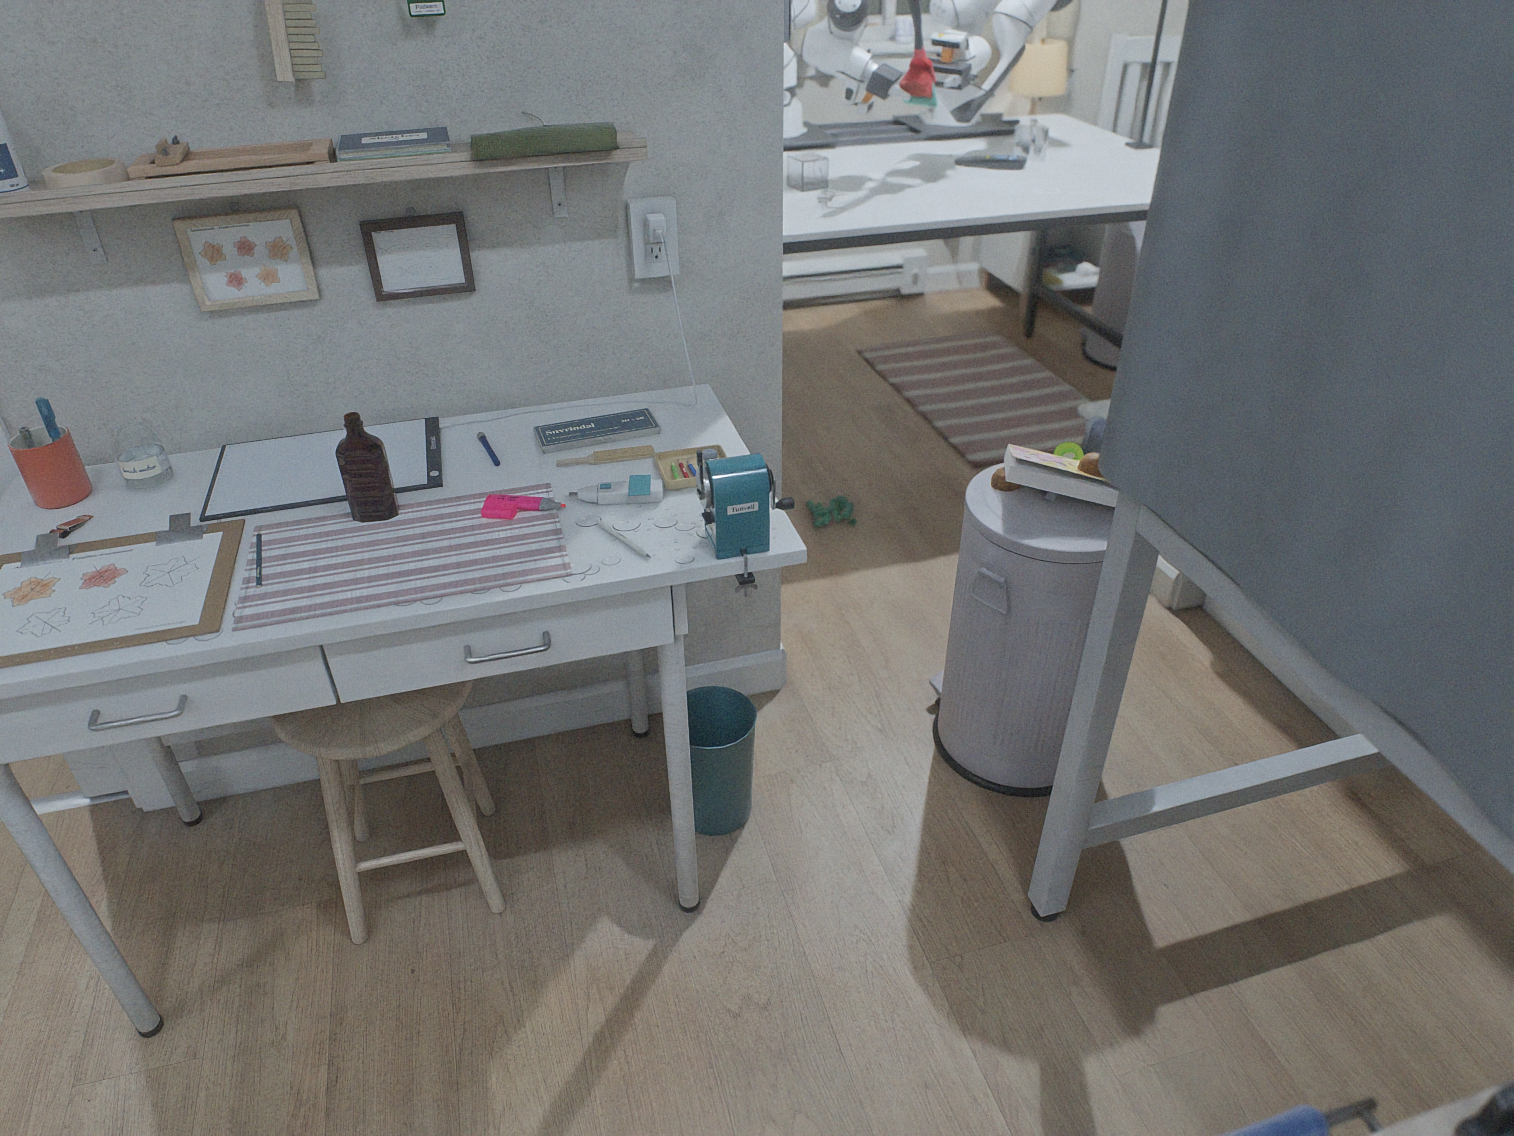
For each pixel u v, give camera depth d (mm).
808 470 3038
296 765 1996
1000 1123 1457
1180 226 1046
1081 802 1570
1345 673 931
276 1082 1513
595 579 1297
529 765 2055
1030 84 3697
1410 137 775
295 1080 1516
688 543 1364
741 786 1849
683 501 1453
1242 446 1027
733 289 1720
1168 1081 1503
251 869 1843
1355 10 806
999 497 1778
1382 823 1903
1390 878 1798
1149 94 2941
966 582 1832
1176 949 1689
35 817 1311
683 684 1477
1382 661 894
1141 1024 1579
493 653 1319
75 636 1201
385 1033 1579
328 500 1456
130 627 1215
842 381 3554
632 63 1484
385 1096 1496
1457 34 722
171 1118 1466
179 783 1871
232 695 1245
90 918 1419
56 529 1393
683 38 1484
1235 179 970
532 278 1617
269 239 1468
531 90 1467
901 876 1822
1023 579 1715
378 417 1672
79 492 1464
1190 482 1114
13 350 1462
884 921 1744
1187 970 1656
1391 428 839
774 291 1742
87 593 1274
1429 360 792
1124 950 1689
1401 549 849
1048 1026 1580
